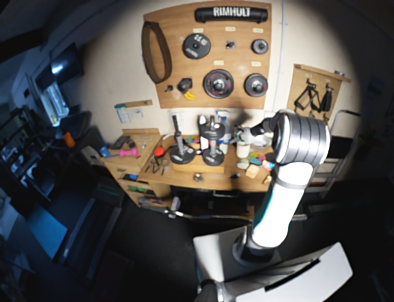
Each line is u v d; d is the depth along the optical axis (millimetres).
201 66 811
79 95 1063
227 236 487
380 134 733
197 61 791
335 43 479
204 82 814
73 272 693
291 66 704
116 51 772
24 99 1130
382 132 707
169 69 777
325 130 178
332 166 1192
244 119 1046
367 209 917
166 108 1063
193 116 1101
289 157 206
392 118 547
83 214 1272
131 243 1196
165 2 533
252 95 827
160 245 1203
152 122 1197
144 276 928
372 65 412
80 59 791
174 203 931
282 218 248
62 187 1757
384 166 960
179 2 534
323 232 1052
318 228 1110
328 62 592
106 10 522
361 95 622
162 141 1134
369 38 286
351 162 1091
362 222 911
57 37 571
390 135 665
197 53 693
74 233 1045
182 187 864
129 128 1284
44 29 431
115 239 1209
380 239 566
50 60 717
